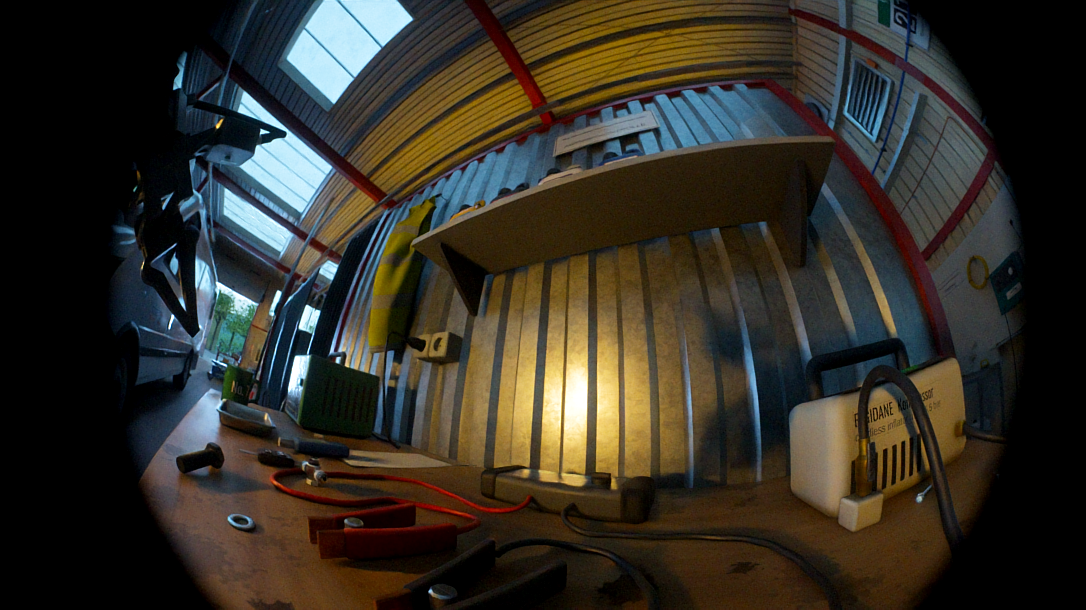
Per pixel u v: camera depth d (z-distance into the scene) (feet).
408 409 2.387
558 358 1.945
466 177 3.841
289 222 19.281
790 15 4.551
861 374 0.966
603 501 0.826
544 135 3.520
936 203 2.467
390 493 0.783
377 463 1.146
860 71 3.184
